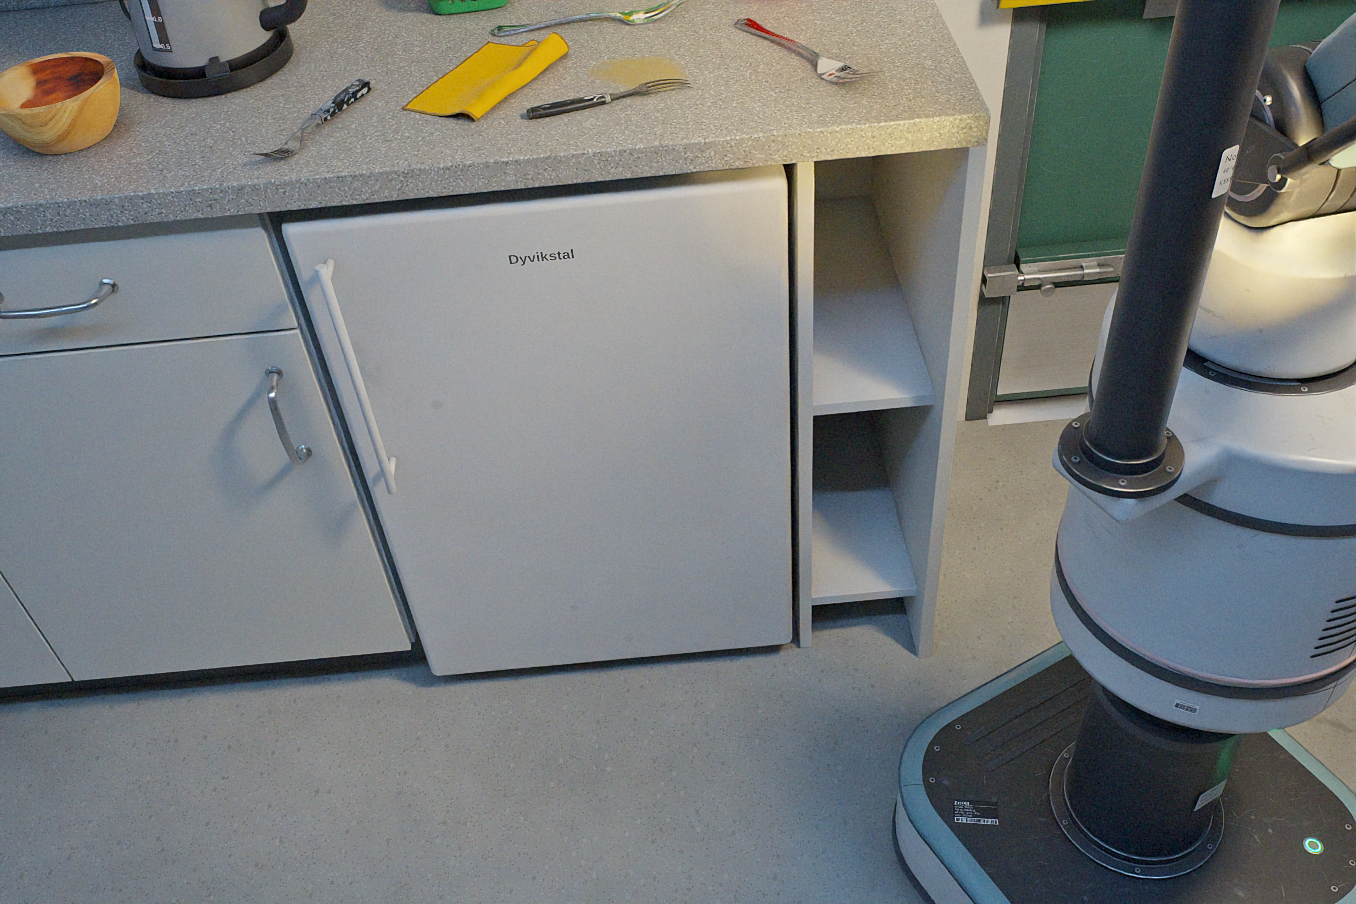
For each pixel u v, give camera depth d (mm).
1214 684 1088
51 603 1732
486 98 1347
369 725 1883
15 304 1391
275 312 1420
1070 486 1161
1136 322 821
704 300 1435
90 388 1478
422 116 1357
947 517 2108
